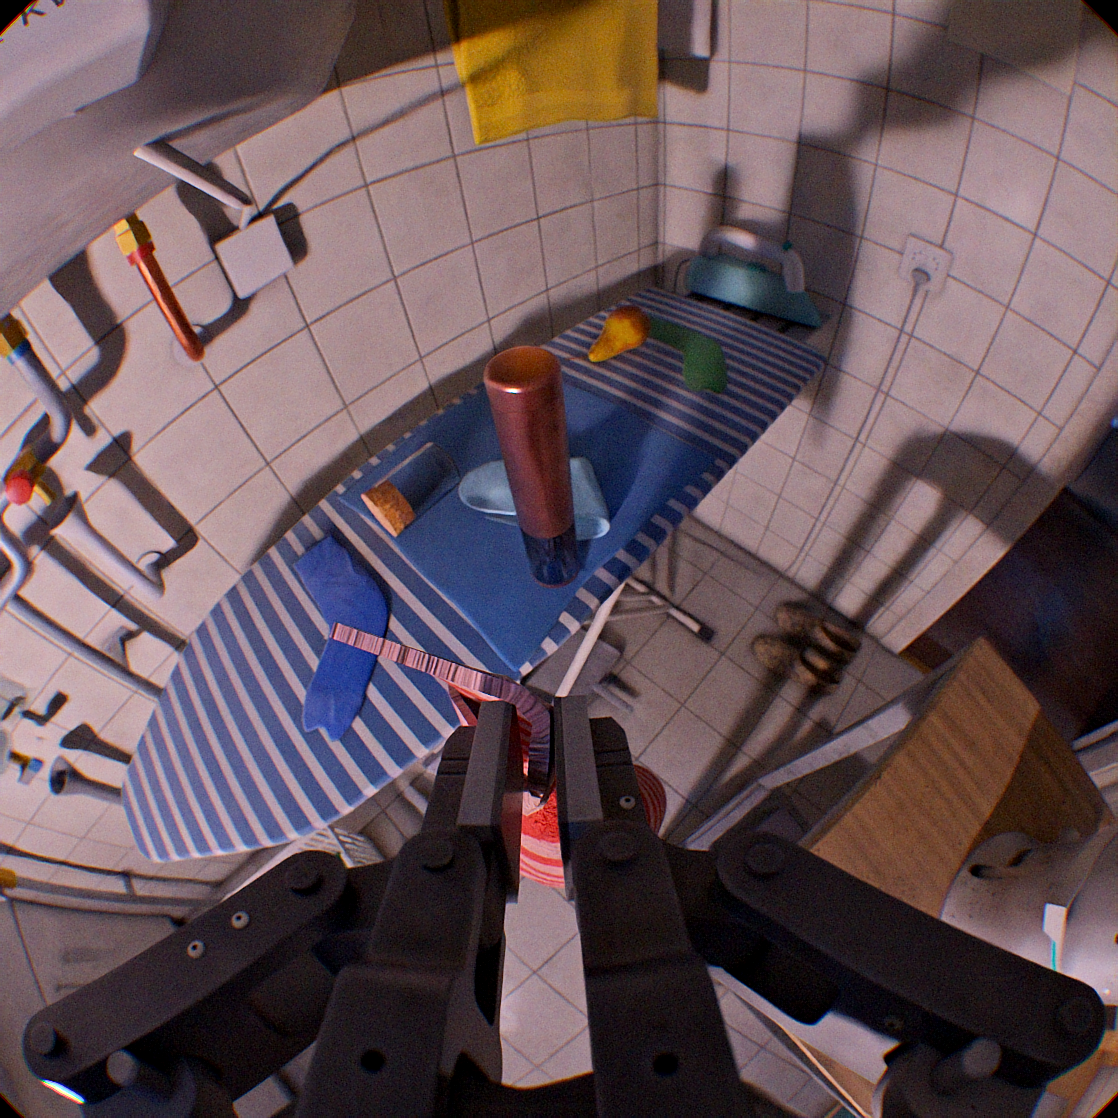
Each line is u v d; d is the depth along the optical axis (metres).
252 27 0.063
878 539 1.057
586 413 0.600
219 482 0.559
